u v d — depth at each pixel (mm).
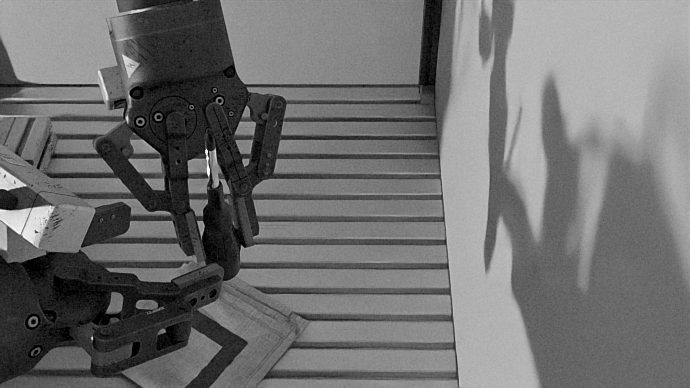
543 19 413
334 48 1017
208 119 535
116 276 454
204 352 789
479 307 636
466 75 720
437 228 896
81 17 987
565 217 367
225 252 562
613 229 297
